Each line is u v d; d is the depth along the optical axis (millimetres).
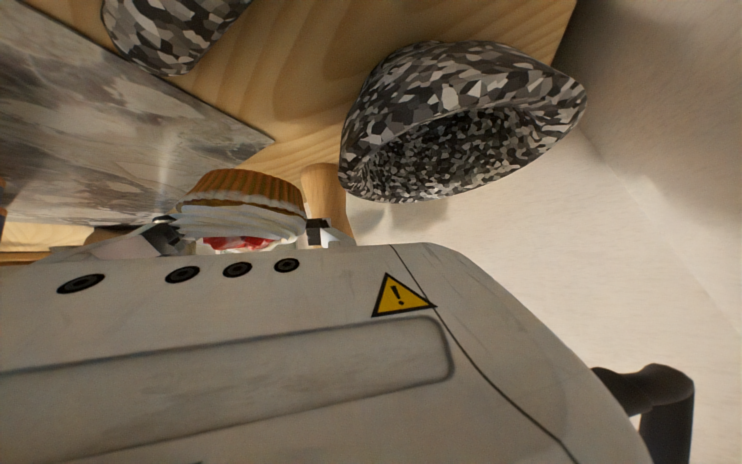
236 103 119
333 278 58
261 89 111
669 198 119
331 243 88
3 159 141
